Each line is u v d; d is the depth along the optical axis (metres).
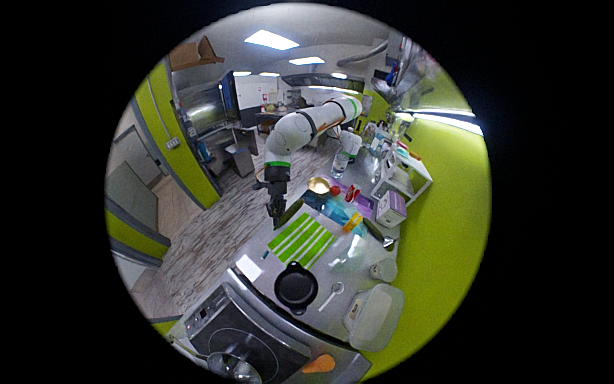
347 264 0.383
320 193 0.590
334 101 0.292
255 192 1.688
